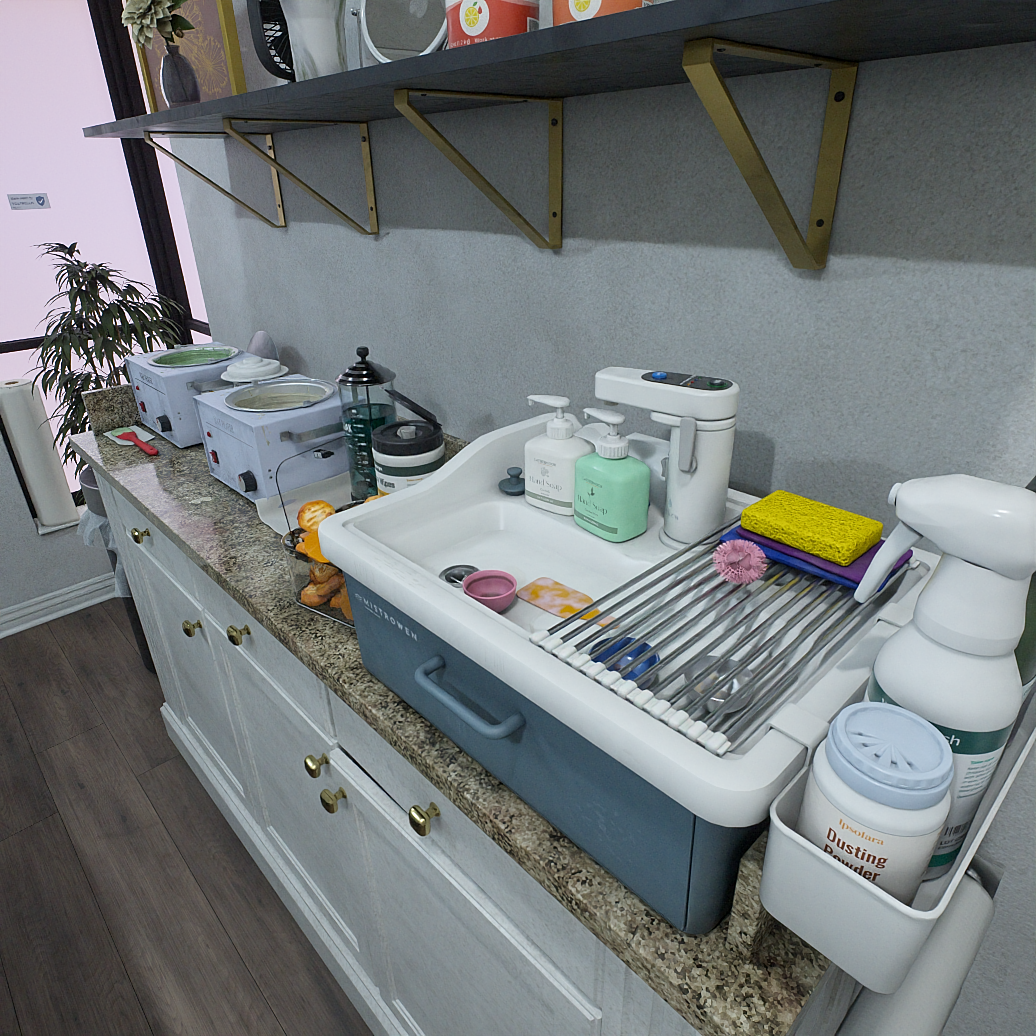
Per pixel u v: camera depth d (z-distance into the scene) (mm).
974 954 683
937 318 699
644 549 764
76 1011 1354
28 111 2240
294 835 1375
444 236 1206
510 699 594
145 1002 1365
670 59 626
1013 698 405
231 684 1336
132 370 1615
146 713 2106
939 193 664
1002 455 695
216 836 1706
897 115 669
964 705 402
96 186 2424
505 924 749
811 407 824
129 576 1747
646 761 462
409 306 1346
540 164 1003
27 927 1509
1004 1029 900
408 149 1202
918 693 415
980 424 701
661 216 888
